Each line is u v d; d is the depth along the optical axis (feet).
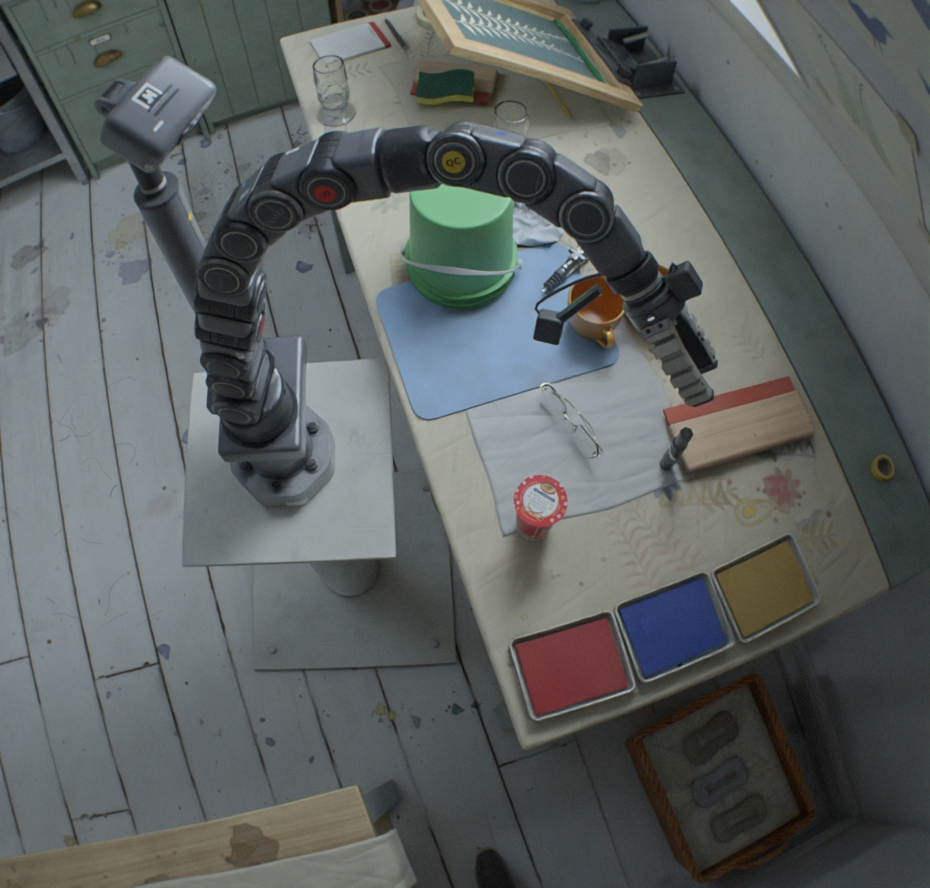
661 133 4.586
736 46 4.081
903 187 2.073
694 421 3.776
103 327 7.413
